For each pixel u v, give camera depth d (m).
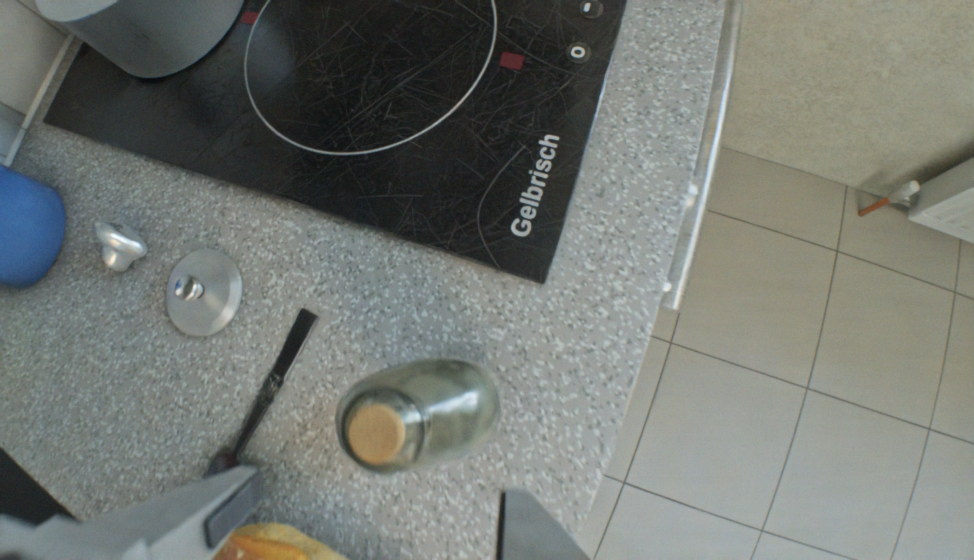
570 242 0.313
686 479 0.983
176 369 0.371
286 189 0.374
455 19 0.369
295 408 0.337
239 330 0.364
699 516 0.955
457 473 0.298
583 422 0.285
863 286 0.955
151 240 0.407
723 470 0.964
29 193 0.405
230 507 0.135
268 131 0.392
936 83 0.620
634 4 0.337
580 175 0.321
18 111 0.483
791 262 1.020
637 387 1.062
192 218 0.400
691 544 0.945
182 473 0.349
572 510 0.274
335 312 0.346
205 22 0.404
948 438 0.813
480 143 0.339
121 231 0.387
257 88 0.406
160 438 0.361
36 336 0.421
